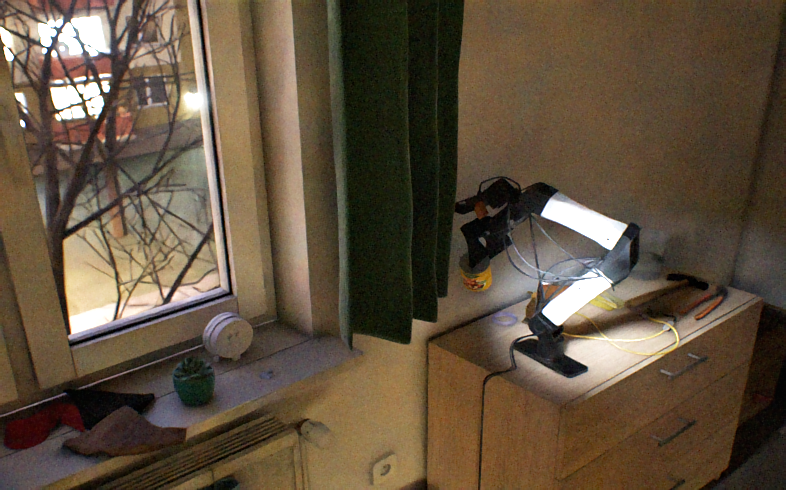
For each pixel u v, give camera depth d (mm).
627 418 2089
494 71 2036
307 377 1776
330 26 1461
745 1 2693
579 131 2345
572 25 2170
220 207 1817
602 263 1871
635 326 2249
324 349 1888
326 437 1805
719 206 3061
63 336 1656
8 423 1604
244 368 1814
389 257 1654
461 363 2112
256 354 1871
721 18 2633
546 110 2218
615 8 2263
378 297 1703
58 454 1531
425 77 1562
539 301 2240
